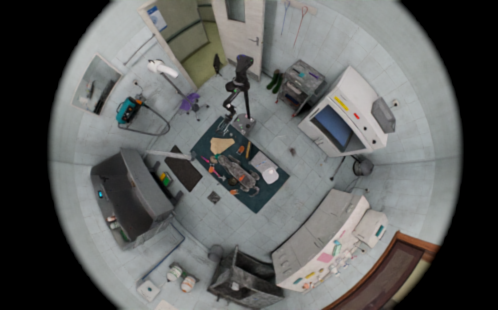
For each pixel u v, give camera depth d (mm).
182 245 1430
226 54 1984
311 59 1252
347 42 661
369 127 826
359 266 635
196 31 1780
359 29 414
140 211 1220
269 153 2046
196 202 1936
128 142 1381
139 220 1072
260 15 777
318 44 961
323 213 1593
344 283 575
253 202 1258
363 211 1051
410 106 469
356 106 813
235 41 1464
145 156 2011
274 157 2038
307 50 1158
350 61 840
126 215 899
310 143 2069
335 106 1015
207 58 2329
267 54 1712
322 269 934
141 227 1010
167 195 1884
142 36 502
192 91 2121
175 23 1175
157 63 753
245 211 1927
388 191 1039
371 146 986
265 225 1895
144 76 992
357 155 2036
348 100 840
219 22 1152
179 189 1960
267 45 1508
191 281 793
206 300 659
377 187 1329
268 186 1280
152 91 1305
